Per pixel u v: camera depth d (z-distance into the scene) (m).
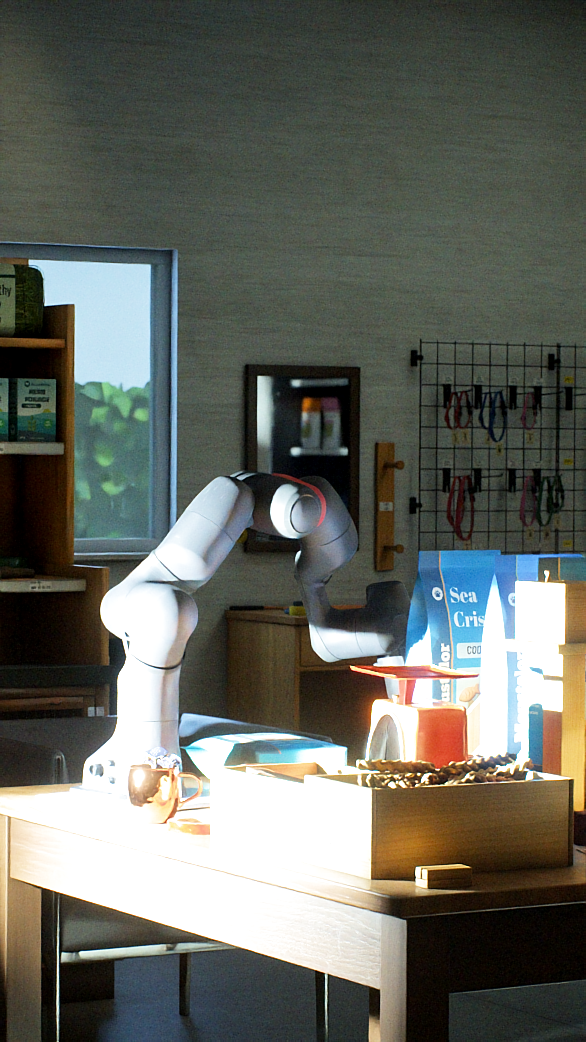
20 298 7.435
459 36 10.724
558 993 7.364
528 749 5.198
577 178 11.003
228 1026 6.909
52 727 6.800
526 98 10.878
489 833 4.472
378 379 10.592
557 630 4.944
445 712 4.926
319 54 10.433
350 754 10.557
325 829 4.496
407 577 10.677
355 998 7.277
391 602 5.727
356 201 10.526
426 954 4.267
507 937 4.346
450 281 10.734
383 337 10.598
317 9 10.424
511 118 10.848
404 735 4.939
